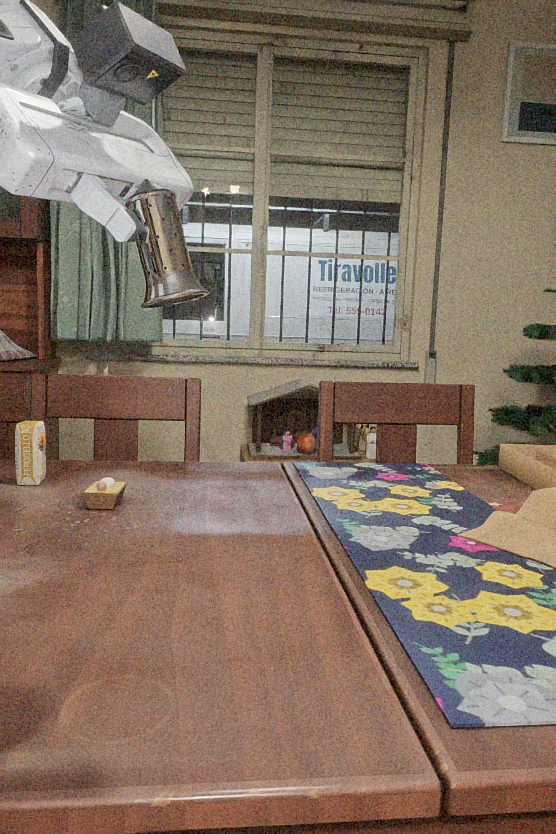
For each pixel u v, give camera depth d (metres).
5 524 0.829
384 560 0.738
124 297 2.277
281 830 0.461
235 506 0.947
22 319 2.432
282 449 2.430
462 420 1.520
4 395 2.032
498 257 2.628
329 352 2.641
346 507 0.950
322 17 2.337
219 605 0.613
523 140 2.547
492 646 0.544
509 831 0.482
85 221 2.226
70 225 2.242
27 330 2.440
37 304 2.430
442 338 2.653
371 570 0.706
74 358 2.505
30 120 0.410
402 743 0.418
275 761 0.396
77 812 0.358
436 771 0.399
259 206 2.518
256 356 2.611
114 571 0.687
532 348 2.701
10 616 0.575
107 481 0.929
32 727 0.421
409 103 2.528
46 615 0.580
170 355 2.509
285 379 2.607
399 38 2.461
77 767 0.385
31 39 0.446
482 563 0.739
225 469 1.185
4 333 2.433
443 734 0.428
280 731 0.426
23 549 0.742
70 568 0.691
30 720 0.428
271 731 0.425
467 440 1.522
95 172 0.440
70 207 2.229
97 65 0.426
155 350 2.563
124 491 1.009
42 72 0.460
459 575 0.700
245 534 0.822
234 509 0.931
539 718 0.444
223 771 0.386
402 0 2.352
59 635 0.544
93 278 2.242
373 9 2.345
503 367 2.700
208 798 0.368
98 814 0.360
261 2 2.301
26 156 0.388
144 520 0.866
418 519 0.902
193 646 0.533
